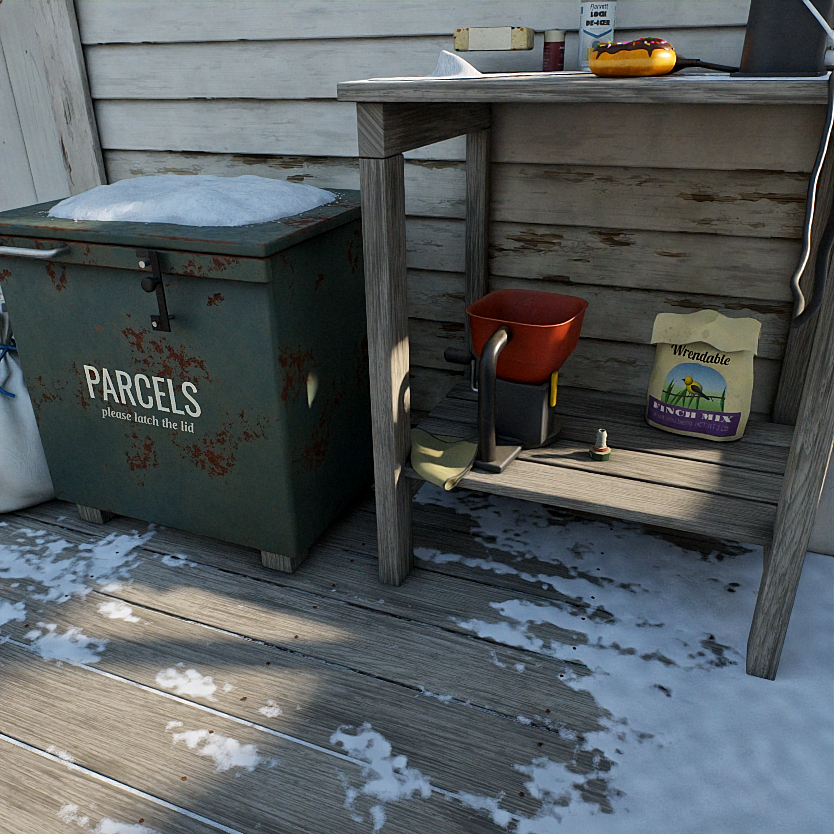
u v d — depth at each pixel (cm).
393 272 105.6
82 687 108.4
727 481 114.8
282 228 110.0
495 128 135.7
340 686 107.8
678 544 137.0
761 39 83.1
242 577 130.7
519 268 144.2
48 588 129.0
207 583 129.4
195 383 118.8
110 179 173.2
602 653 112.5
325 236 118.2
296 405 117.8
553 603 123.1
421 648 114.4
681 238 131.7
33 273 122.6
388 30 135.6
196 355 116.3
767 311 131.0
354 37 139.5
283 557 130.1
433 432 131.4
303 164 153.7
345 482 138.4
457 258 148.3
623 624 118.1
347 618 120.7
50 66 163.9
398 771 94.9
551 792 91.8
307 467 124.2
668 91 81.0
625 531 140.8
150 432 127.3
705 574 128.9
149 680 109.5
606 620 119.2
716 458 121.2
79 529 145.1
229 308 110.2
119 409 127.9
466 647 114.4
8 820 89.6
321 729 101.0
